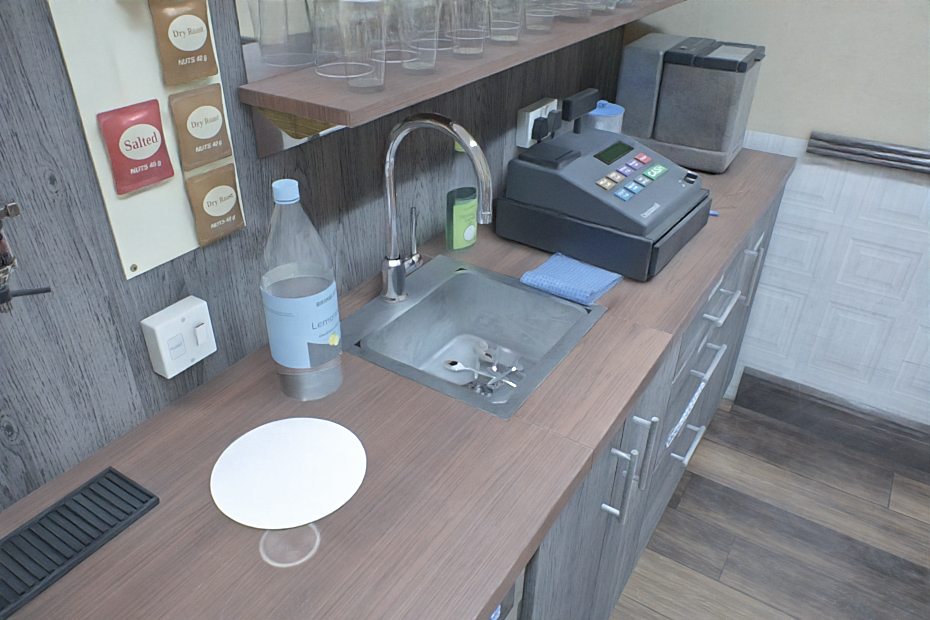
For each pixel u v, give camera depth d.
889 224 1.941
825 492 2.101
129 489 0.866
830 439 2.302
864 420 2.214
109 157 0.824
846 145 1.898
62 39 0.740
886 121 1.836
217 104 0.908
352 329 1.193
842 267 2.062
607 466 1.108
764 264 2.188
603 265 1.374
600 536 1.235
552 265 1.381
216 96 0.907
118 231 0.863
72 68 0.757
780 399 2.343
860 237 1.998
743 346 2.353
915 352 2.055
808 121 1.938
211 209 0.947
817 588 1.815
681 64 1.749
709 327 1.590
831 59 1.842
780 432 2.328
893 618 1.743
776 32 1.885
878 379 2.151
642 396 1.177
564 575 1.081
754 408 2.413
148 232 0.899
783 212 2.085
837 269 2.072
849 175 1.942
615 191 1.360
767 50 1.916
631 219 1.306
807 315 2.185
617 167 1.438
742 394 2.415
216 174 0.947
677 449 1.754
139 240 0.892
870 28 1.765
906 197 1.889
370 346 1.182
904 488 2.119
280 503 0.858
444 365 1.339
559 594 1.092
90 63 0.772
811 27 1.835
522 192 1.428
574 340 1.172
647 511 1.635
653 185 1.420
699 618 1.737
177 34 0.827
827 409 2.266
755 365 2.360
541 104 1.709
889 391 2.149
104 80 0.791
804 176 2.008
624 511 1.138
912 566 1.877
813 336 2.204
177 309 0.959
